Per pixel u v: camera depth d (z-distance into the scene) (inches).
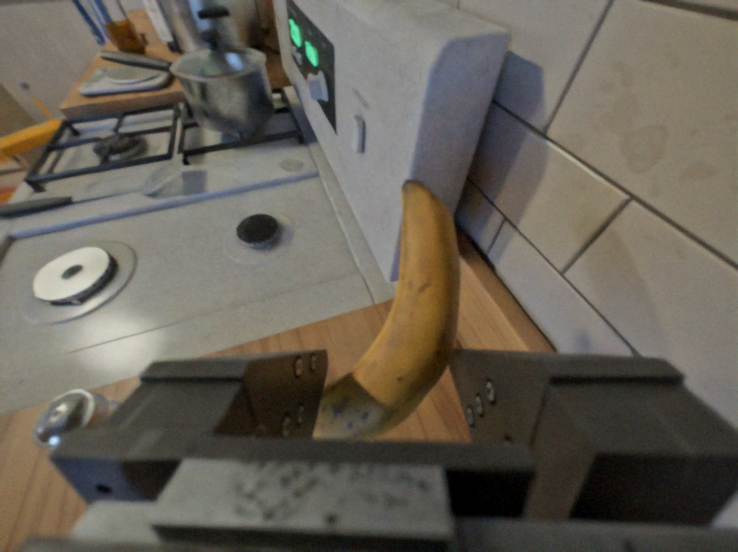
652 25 4.69
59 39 74.17
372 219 12.78
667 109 4.78
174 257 17.24
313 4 13.98
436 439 9.93
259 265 16.72
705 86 4.31
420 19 7.05
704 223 4.71
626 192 5.71
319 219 19.03
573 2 5.68
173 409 2.30
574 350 7.86
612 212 6.02
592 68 5.67
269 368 3.07
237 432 2.41
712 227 4.63
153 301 15.34
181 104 29.44
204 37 20.61
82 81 31.40
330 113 15.43
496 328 9.31
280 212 19.54
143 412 2.30
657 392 2.13
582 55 5.81
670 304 5.47
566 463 2.09
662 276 5.47
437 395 10.81
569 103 6.26
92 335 14.19
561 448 2.15
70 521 8.81
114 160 23.78
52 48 74.92
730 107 4.13
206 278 16.21
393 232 10.70
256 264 16.76
